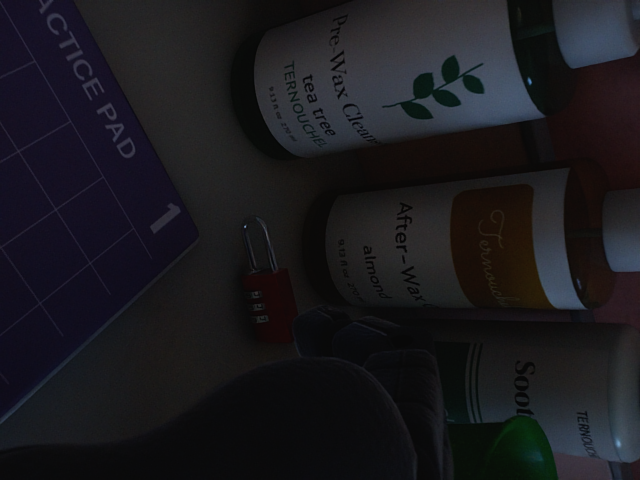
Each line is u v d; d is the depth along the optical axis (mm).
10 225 174
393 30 213
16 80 178
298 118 247
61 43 189
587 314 321
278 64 245
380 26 217
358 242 272
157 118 233
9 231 174
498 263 235
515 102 203
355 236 273
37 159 181
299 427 98
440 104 215
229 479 91
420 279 258
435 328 314
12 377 172
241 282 262
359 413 105
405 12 211
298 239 294
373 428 106
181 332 236
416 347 155
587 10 189
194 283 242
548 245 223
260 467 93
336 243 279
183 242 222
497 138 289
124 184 204
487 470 253
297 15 303
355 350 163
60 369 197
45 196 182
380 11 219
